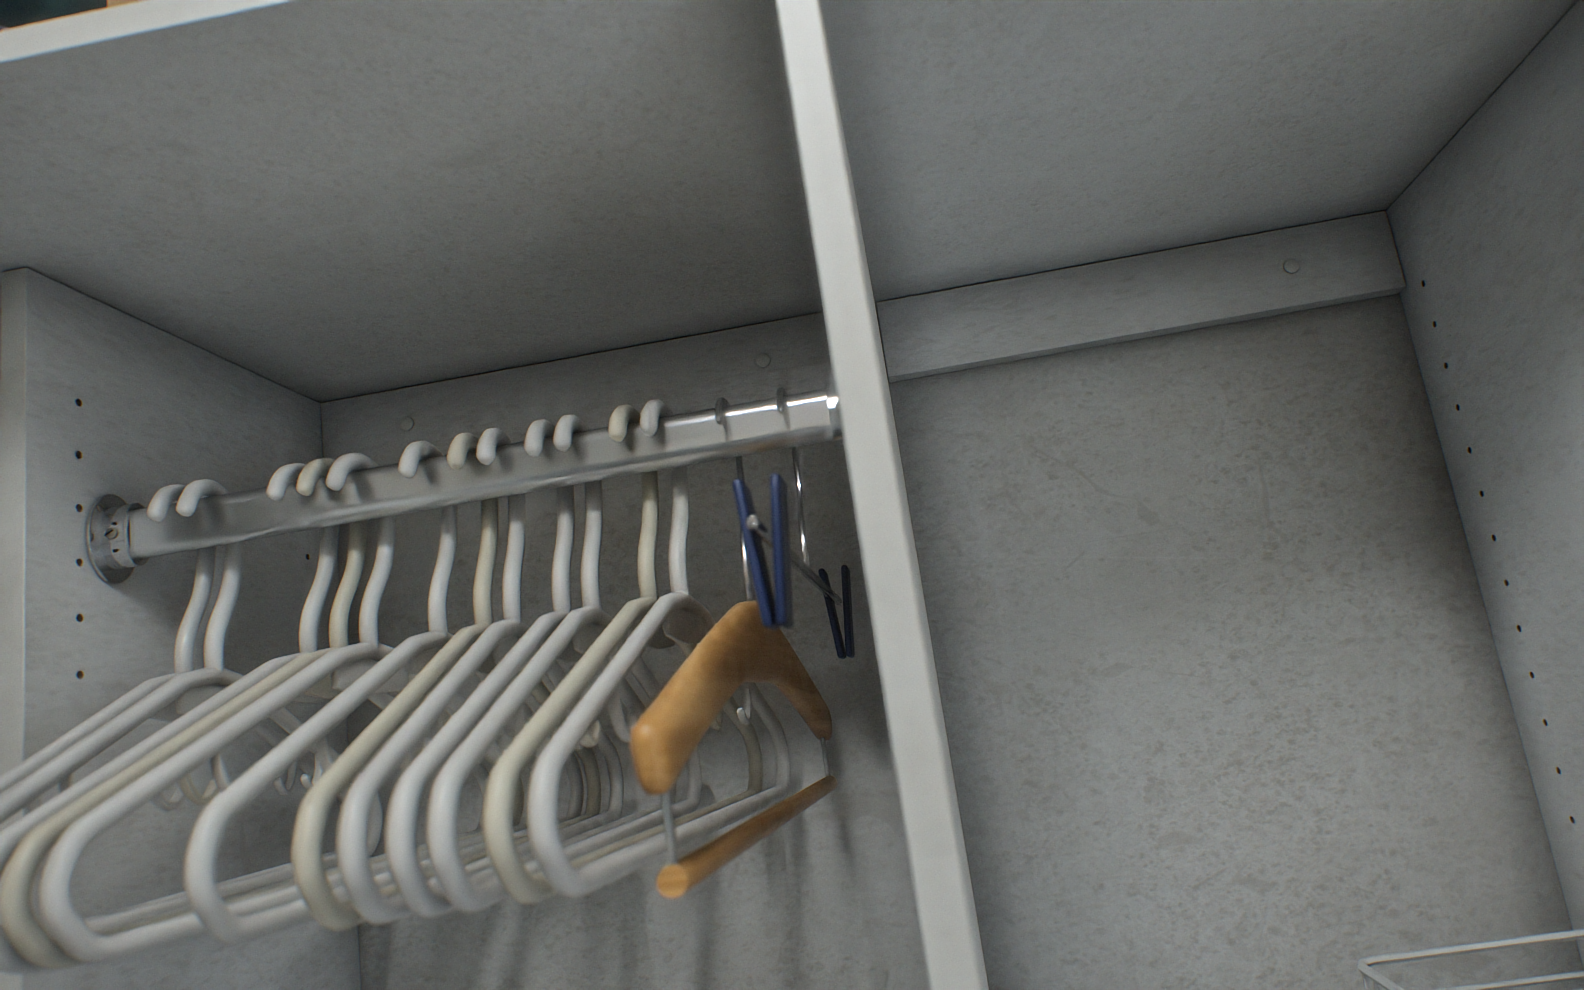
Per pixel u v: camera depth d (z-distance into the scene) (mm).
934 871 342
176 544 619
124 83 465
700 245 705
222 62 461
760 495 846
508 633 570
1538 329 653
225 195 563
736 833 448
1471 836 745
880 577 362
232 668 721
